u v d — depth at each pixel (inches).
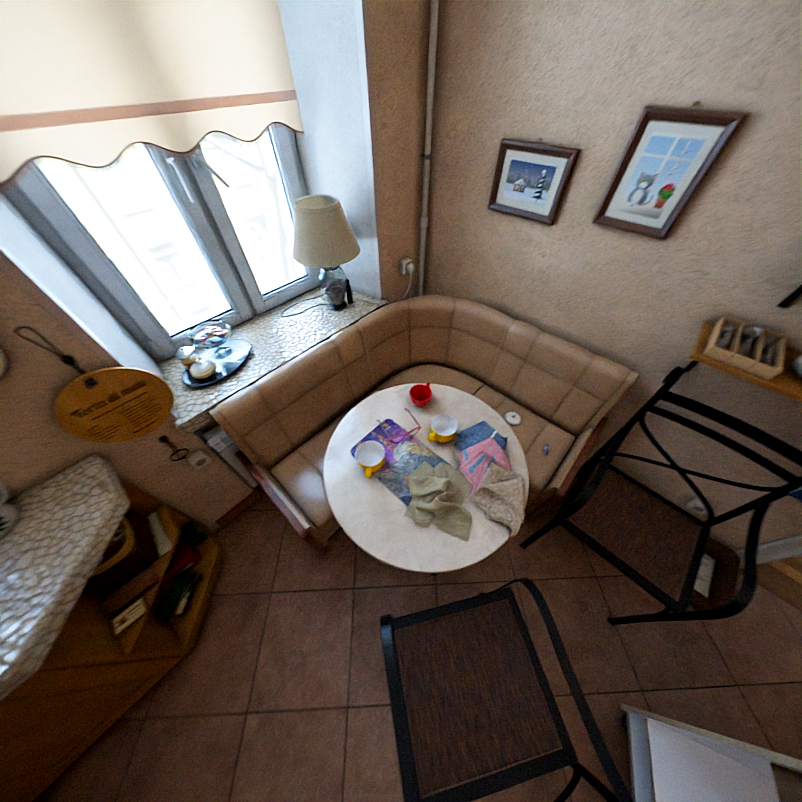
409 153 50.63
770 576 59.07
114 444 40.08
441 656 38.68
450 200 56.12
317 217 46.81
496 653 39.03
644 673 50.10
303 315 61.88
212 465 54.66
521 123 42.20
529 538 59.13
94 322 35.60
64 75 29.59
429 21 41.50
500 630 40.41
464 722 34.89
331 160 49.64
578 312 51.89
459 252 61.30
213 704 48.13
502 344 61.86
